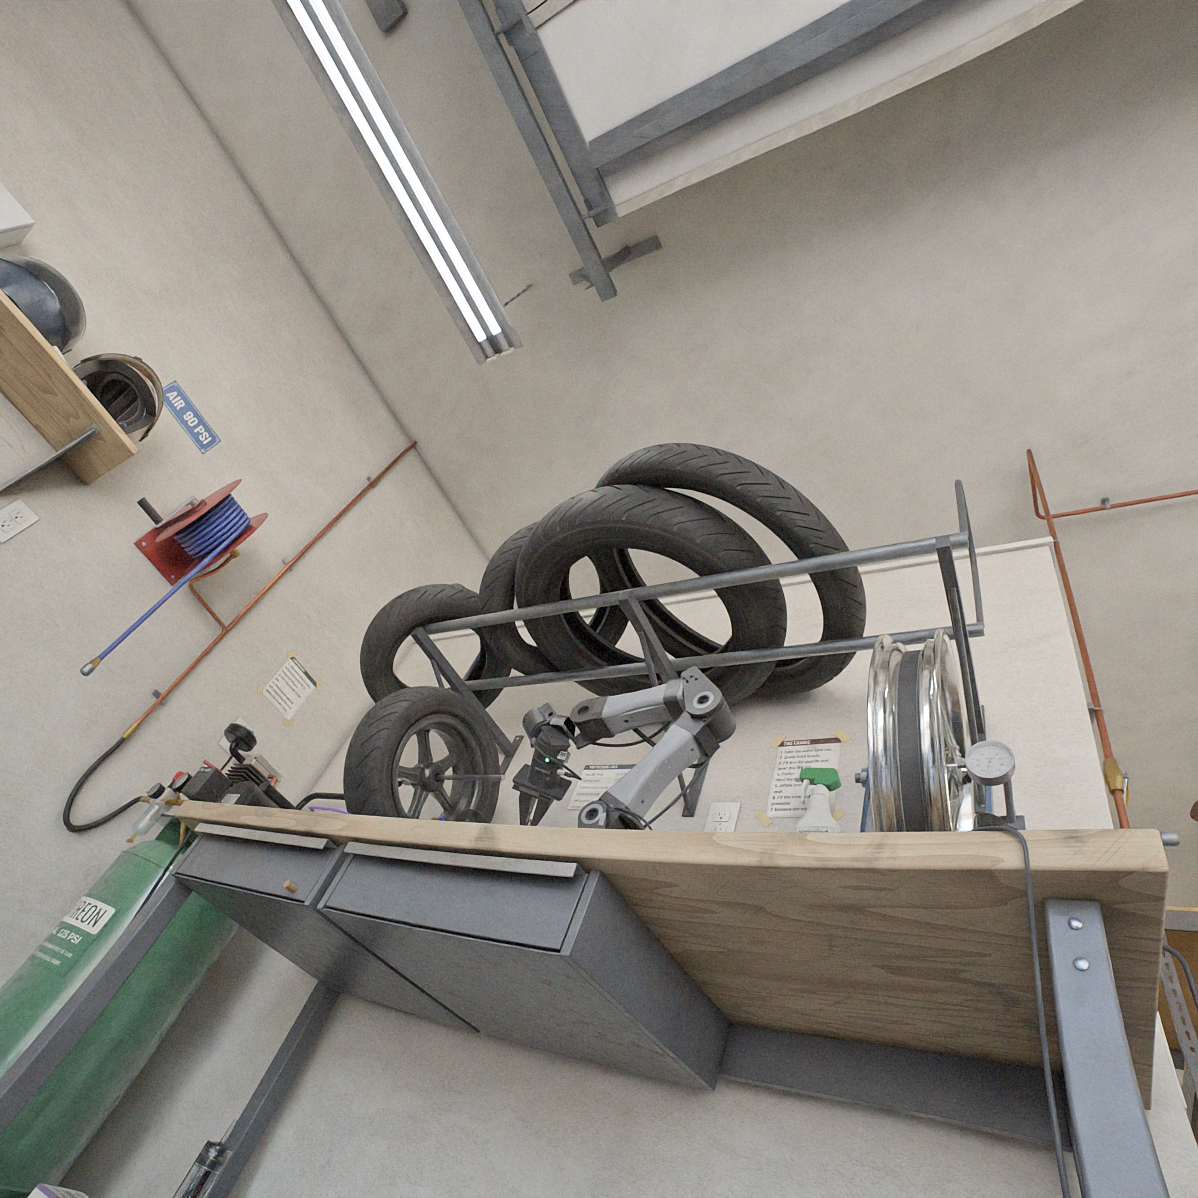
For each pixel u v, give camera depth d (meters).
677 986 0.909
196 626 2.042
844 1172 0.887
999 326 1.924
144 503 1.753
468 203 2.186
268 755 2.193
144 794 1.831
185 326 2.112
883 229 1.860
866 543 2.585
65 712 1.689
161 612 1.951
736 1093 1.030
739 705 1.732
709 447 1.323
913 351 2.062
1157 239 1.653
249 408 2.294
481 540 3.236
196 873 1.159
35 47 1.835
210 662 2.066
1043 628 1.469
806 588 1.974
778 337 2.178
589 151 1.694
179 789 1.637
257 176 2.332
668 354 2.341
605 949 0.778
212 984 1.750
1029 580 1.598
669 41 1.479
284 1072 1.321
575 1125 1.093
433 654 1.763
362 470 2.712
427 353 2.638
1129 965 0.598
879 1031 0.889
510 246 2.247
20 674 1.613
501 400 2.682
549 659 1.715
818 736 1.540
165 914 1.183
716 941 0.835
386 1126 1.229
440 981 1.006
